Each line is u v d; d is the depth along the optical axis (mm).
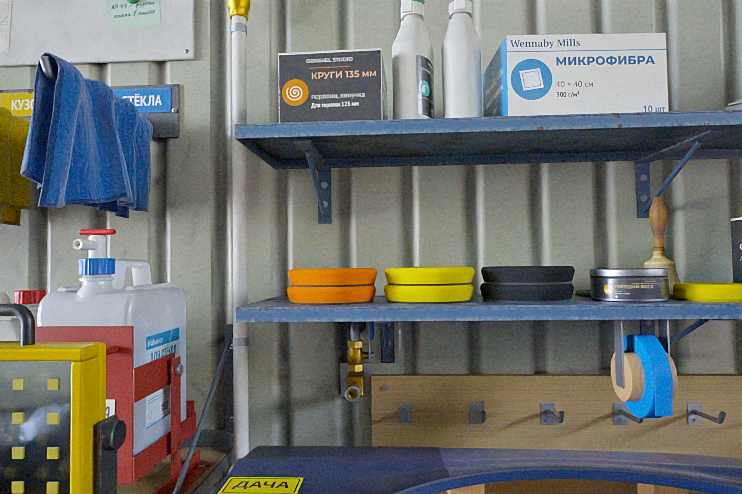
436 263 925
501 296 728
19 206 919
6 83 983
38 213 980
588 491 832
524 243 917
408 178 945
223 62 972
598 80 711
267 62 955
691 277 899
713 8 912
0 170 878
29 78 981
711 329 894
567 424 884
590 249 910
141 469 684
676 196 911
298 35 953
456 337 918
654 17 918
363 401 924
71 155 712
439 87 935
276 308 694
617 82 711
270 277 941
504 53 724
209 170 954
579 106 710
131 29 963
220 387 952
